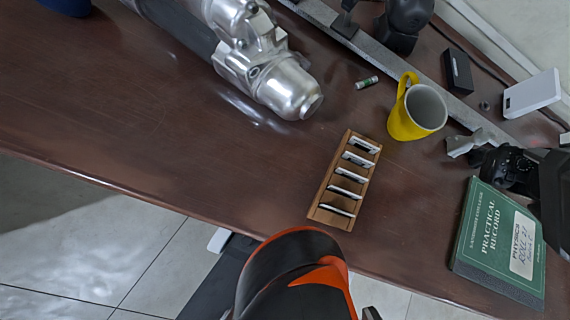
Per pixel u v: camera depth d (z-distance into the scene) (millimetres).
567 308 506
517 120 637
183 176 265
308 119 355
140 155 253
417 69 506
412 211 394
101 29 269
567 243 189
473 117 506
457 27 651
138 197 246
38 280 675
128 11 287
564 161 185
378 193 374
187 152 273
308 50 391
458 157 485
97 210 769
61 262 704
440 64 549
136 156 251
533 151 251
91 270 726
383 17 441
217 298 725
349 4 328
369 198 364
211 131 291
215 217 267
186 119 282
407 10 379
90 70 254
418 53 523
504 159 279
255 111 322
